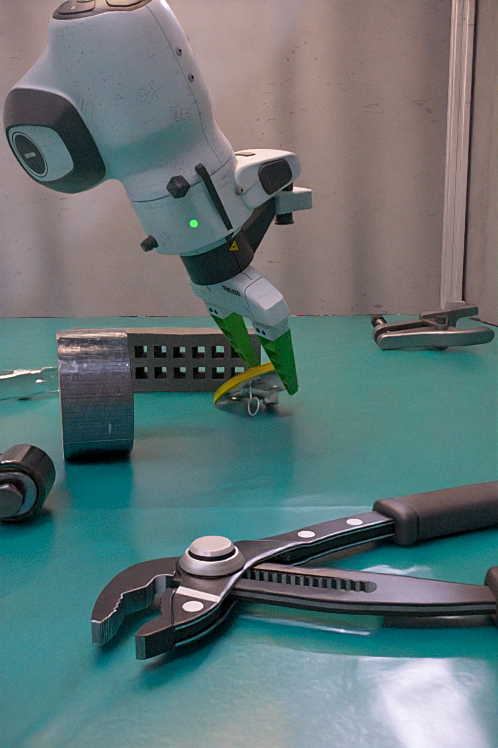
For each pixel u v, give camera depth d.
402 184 1.633
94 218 1.645
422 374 0.869
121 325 1.478
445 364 0.944
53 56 0.481
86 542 0.372
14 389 0.725
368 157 1.634
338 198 1.638
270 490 0.451
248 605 0.304
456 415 0.652
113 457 0.526
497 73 1.422
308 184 1.643
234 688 0.247
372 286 1.691
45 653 0.269
